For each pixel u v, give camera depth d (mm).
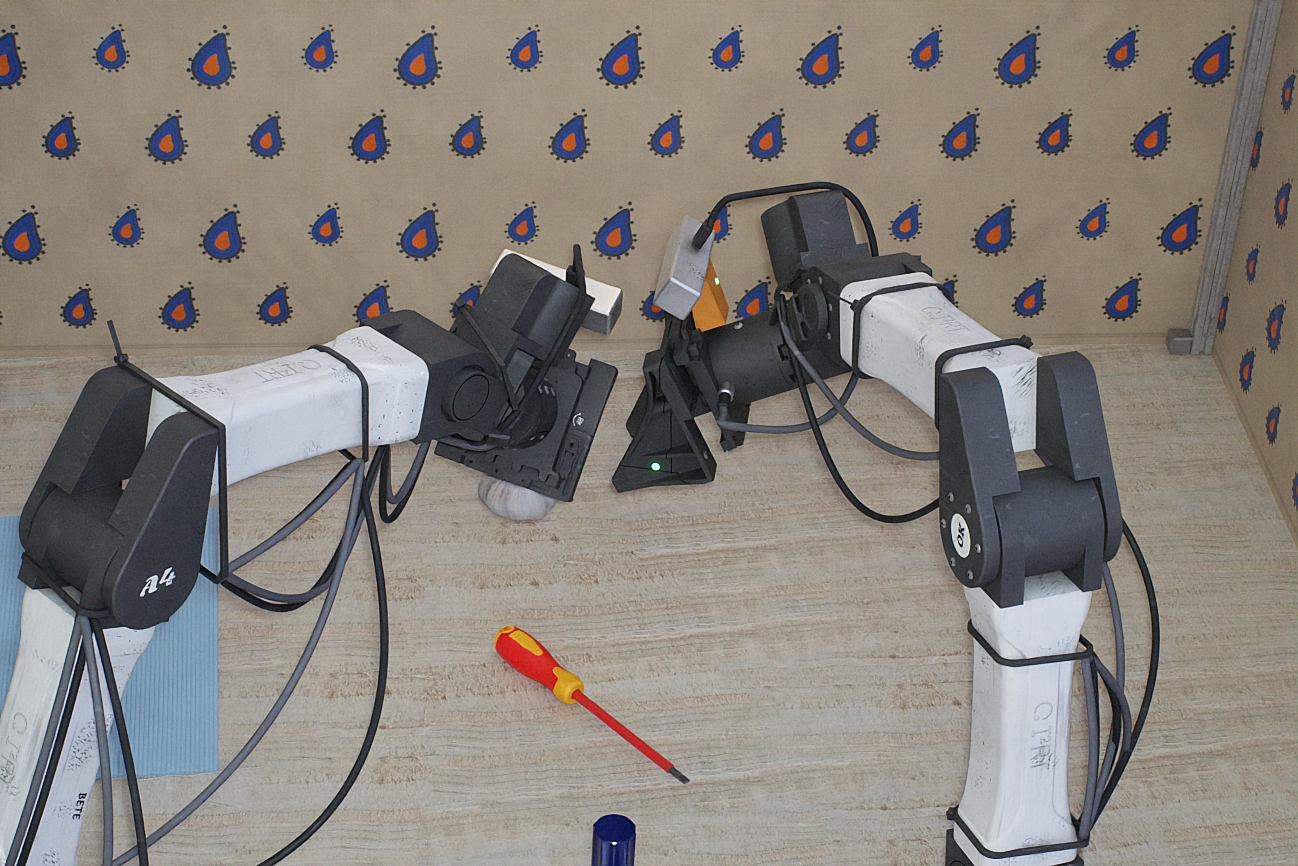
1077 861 1662
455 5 2203
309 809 1934
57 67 2203
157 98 2229
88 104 2226
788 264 1827
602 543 2198
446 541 2190
